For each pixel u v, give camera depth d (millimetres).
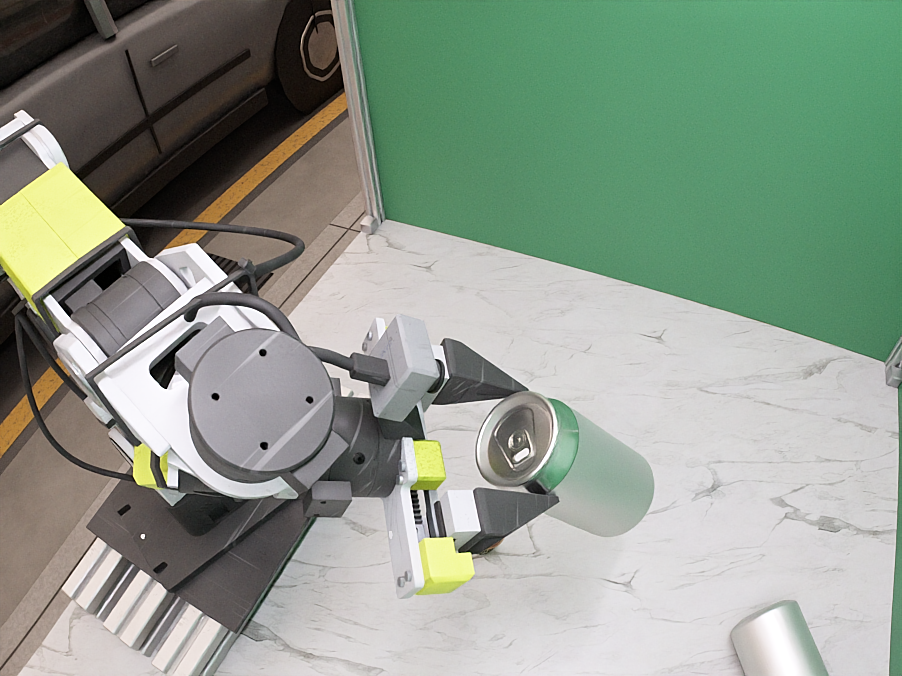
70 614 511
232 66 2402
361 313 777
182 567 498
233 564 510
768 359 684
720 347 703
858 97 480
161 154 2245
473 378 361
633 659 473
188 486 276
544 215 771
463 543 314
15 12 1533
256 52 2520
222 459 213
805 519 542
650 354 703
